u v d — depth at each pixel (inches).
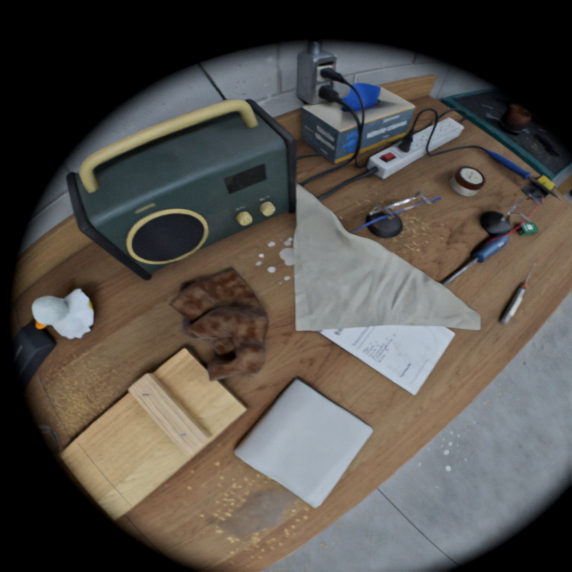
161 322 16.83
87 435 13.62
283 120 19.97
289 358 16.79
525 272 20.37
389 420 16.10
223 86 15.22
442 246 20.37
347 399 16.30
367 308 18.00
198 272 18.09
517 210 22.47
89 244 18.12
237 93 16.33
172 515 13.38
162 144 13.17
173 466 13.66
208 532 13.28
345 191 21.27
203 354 16.44
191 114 11.54
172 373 15.22
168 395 14.28
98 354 15.82
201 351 16.48
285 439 14.59
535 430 50.82
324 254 19.15
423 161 23.25
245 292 17.66
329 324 17.44
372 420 16.03
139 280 17.58
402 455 15.51
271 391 16.09
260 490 14.31
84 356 15.69
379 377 16.87
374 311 17.97
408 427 16.05
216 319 14.64
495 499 46.01
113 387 15.31
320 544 41.81
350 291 18.29
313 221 18.88
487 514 44.98
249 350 14.56
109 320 16.56
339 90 21.15
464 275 19.73
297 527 13.81
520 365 55.03
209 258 18.48
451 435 49.49
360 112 19.74
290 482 14.35
